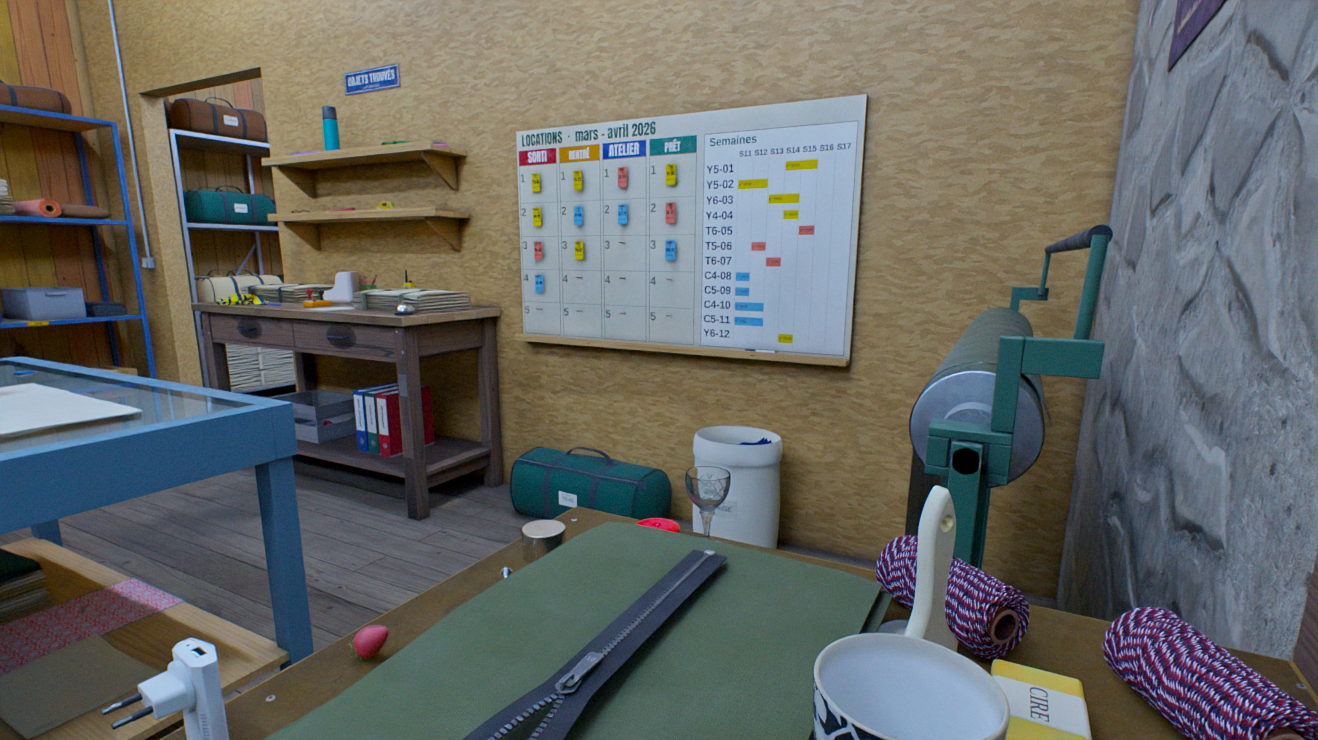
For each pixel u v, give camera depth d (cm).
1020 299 205.5
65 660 161.6
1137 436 130.6
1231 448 77.5
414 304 300.0
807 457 273.0
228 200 520.7
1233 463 76.2
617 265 297.0
